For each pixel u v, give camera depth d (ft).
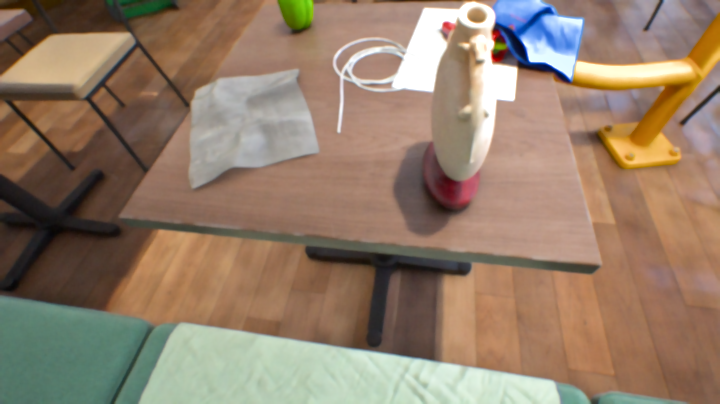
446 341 3.453
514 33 1.984
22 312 2.418
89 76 4.307
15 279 4.229
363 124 1.862
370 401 1.899
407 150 1.717
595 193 4.334
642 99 5.264
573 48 2.053
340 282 3.932
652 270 3.690
